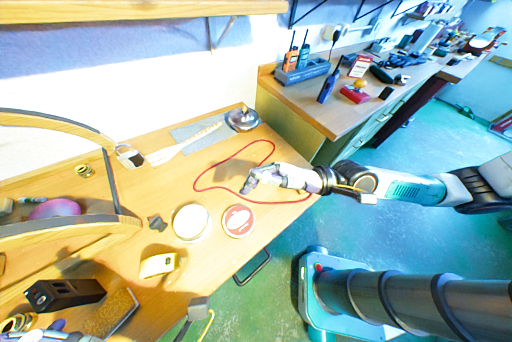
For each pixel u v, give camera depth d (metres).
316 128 0.600
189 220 0.392
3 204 0.376
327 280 0.736
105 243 0.350
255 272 0.430
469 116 2.529
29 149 0.433
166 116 0.610
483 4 2.169
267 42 0.662
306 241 1.155
